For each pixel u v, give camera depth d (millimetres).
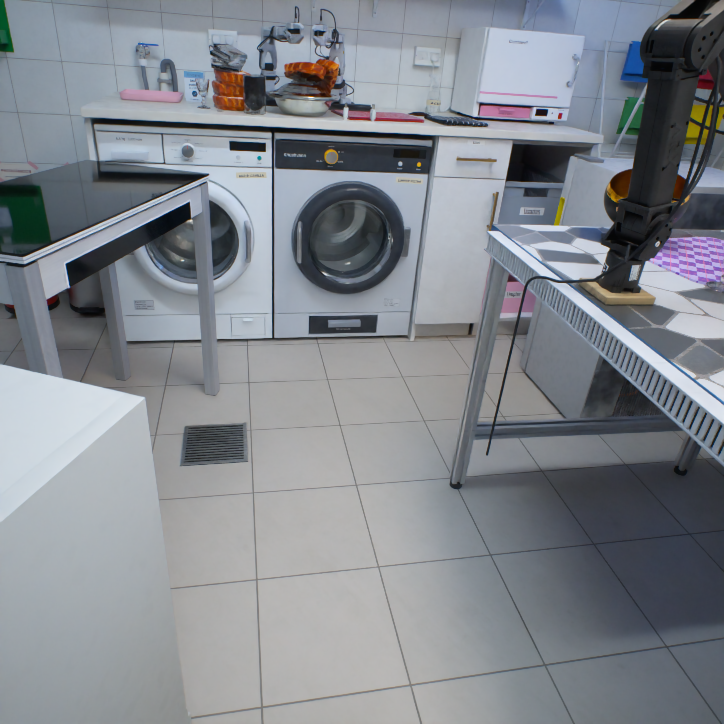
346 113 1998
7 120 2316
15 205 1246
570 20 2531
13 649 512
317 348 2388
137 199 1363
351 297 2375
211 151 1992
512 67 2256
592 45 2601
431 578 1381
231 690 1110
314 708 1091
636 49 2539
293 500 1583
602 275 932
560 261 1113
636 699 1152
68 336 2325
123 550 659
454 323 2489
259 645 1196
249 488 1613
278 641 1208
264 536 1461
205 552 1402
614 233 959
